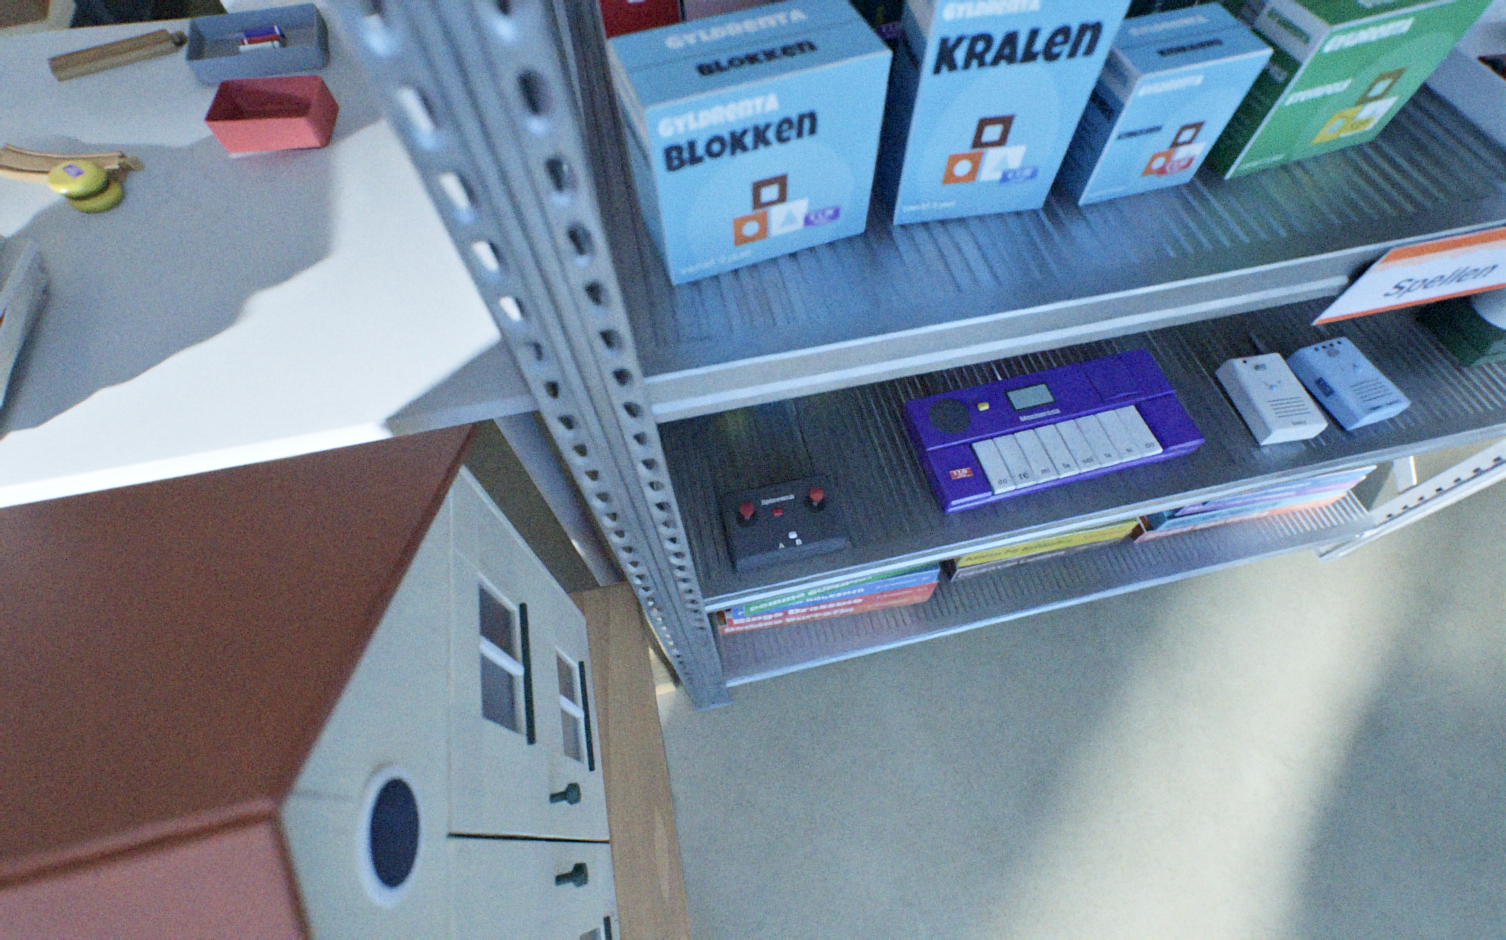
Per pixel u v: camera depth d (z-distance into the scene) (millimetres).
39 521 440
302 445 636
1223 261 450
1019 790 1160
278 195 793
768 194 404
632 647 825
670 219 392
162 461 615
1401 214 472
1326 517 1263
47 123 852
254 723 245
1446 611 1322
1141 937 1059
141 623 315
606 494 522
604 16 455
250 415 640
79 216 771
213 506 427
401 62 221
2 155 803
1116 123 424
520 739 504
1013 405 832
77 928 205
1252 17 596
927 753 1188
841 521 760
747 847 1115
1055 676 1255
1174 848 1119
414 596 382
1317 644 1288
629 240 458
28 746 250
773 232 430
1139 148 446
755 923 1064
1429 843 1128
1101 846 1119
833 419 873
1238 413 878
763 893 1083
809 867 1102
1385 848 1123
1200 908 1079
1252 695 1240
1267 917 1074
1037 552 1161
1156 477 830
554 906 503
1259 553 1227
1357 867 1110
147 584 347
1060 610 1318
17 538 420
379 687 324
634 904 694
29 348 677
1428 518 1420
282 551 361
